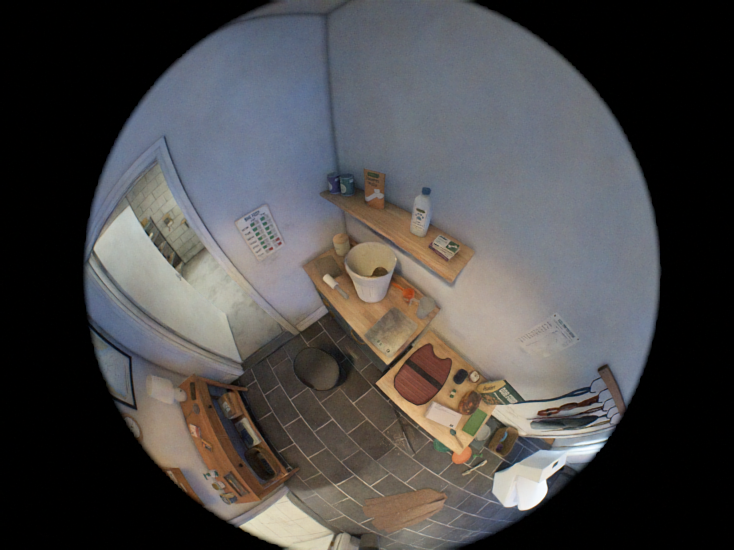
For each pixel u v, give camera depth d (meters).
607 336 0.165
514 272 0.497
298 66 0.364
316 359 1.121
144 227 1.119
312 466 0.858
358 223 1.188
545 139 0.191
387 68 0.333
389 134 0.567
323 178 0.961
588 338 0.257
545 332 0.450
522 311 0.528
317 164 0.869
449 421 0.719
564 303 0.347
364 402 1.338
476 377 0.886
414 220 0.611
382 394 1.386
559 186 0.233
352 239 1.345
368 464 0.916
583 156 0.119
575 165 0.157
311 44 0.275
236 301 2.019
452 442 0.661
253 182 0.675
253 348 1.622
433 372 0.974
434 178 0.561
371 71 0.375
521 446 0.710
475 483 0.573
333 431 1.139
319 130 0.724
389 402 1.333
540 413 0.481
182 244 2.337
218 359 1.118
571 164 0.166
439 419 0.737
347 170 0.921
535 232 0.366
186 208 0.455
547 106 0.118
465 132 0.363
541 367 0.507
